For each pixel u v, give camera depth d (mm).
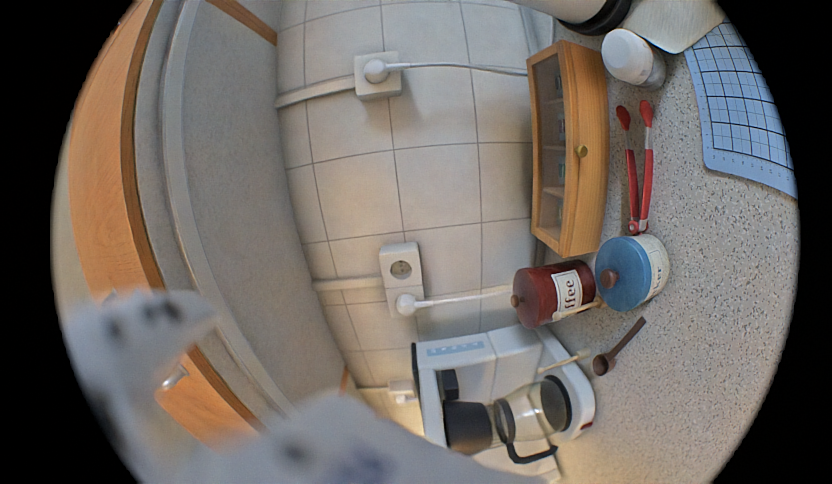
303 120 347
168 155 109
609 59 137
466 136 383
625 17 108
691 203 123
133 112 55
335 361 494
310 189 393
